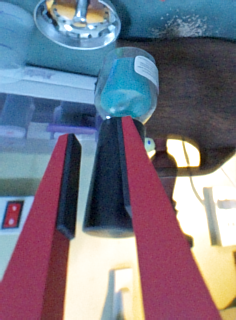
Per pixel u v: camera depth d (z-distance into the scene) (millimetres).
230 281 484
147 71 110
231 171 629
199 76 220
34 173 433
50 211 64
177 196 529
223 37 298
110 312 380
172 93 215
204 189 567
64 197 67
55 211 64
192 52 234
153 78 111
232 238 511
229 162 642
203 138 232
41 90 309
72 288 375
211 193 553
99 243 421
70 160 77
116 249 427
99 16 239
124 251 431
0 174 411
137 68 108
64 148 81
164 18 263
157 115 217
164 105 215
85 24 223
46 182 72
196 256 480
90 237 420
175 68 221
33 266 54
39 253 56
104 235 75
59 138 86
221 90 215
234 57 232
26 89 301
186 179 560
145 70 109
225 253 509
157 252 52
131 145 76
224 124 218
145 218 58
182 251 51
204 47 240
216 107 216
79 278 385
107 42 248
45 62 327
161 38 294
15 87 297
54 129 285
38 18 217
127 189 65
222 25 278
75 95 326
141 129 95
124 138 79
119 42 247
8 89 292
